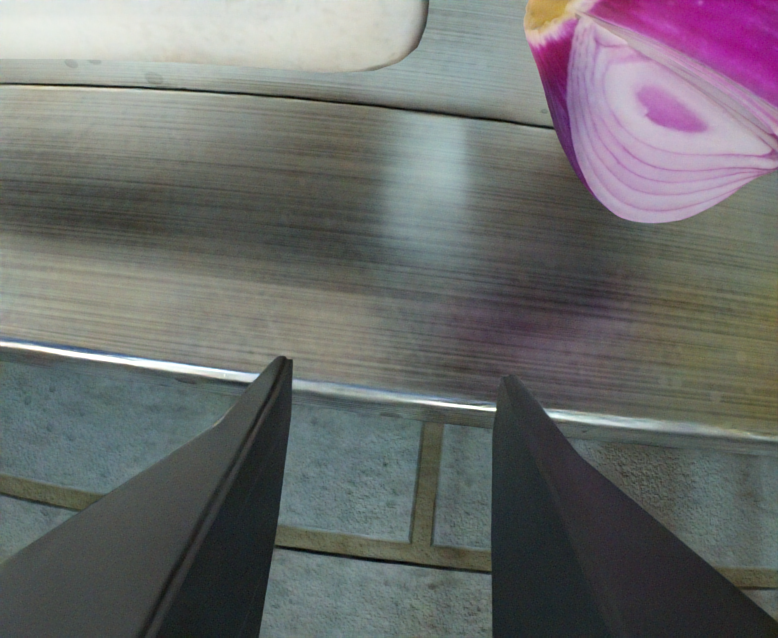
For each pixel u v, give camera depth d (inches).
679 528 10.44
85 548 2.70
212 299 8.21
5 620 2.24
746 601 2.63
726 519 10.48
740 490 10.64
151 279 8.29
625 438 8.16
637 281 8.37
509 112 9.07
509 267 8.40
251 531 3.82
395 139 9.02
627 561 2.89
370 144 8.98
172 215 8.60
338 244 8.48
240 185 8.75
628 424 7.79
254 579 3.99
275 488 4.44
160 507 3.03
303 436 10.91
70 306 8.16
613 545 3.00
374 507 10.55
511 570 4.02
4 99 9.27
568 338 8.10
